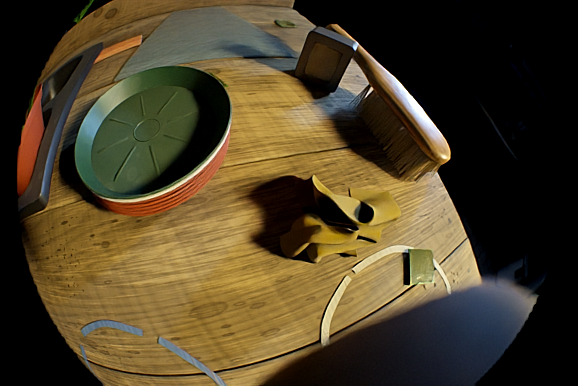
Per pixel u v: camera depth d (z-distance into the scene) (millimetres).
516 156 845
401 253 219
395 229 232
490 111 980
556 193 1296
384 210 202
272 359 143
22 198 68
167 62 278
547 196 1725
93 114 157
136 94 199
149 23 358
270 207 210
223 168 218
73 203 150
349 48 253
